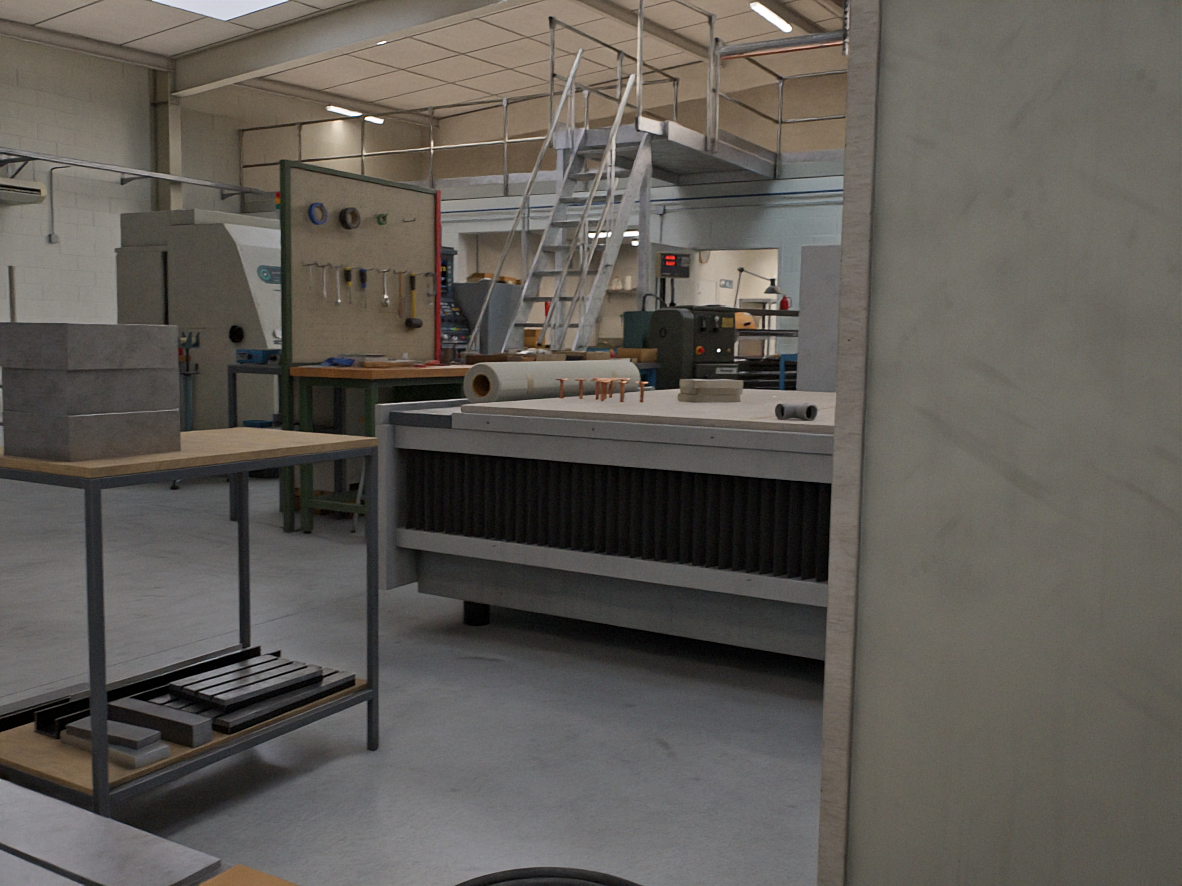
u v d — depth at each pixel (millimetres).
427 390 6085
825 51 16130
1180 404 1303
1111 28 1310
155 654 3485
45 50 13670
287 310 5546
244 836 2235
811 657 3206
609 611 3544
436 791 2471
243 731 2360
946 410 1441
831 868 1555
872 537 1504
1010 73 1371
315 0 12956
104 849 1751
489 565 3776
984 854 1459
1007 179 1382
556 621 3971
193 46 14376
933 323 1441
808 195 12034
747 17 15015
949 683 1466
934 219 1431
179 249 7944
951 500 1447
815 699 3150
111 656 3456
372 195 6057
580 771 2599
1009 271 1389
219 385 7837
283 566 4834
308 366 5515
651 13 14495
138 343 2168
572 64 16775
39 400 2083
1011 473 1406
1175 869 1343
